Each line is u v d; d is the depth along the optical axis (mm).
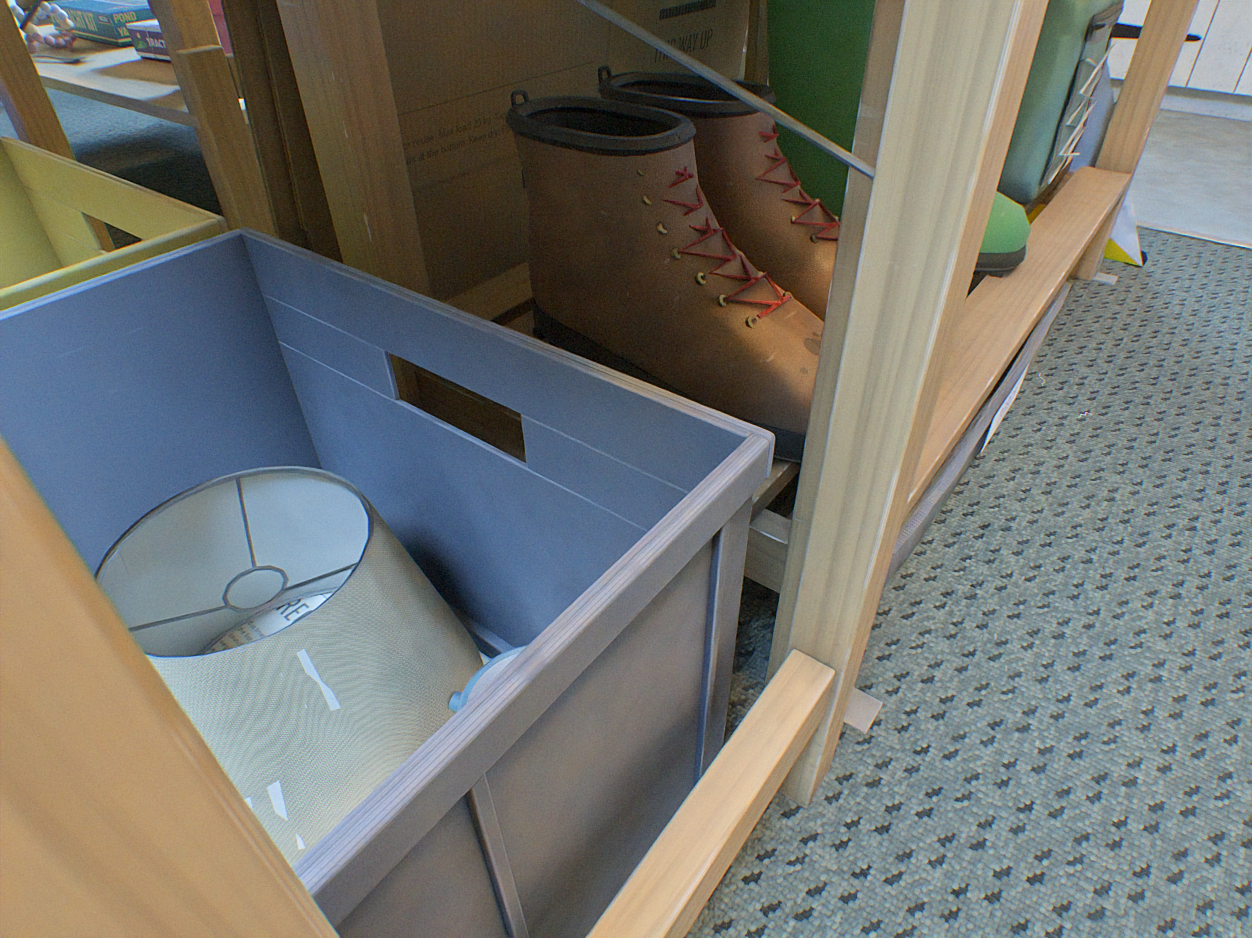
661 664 300
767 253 558
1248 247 1108
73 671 56
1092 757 482
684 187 484
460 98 777
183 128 1751
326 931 95
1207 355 871
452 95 767
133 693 60
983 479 702
